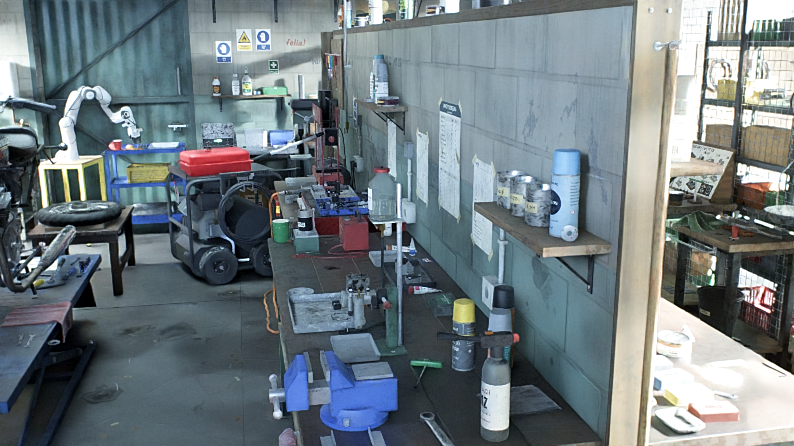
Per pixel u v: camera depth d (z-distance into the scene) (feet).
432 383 6.741
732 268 12.762
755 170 19.613
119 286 18.438
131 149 24.351
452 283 9.550
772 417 6.212
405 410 6.247
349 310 7.274
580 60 5.827
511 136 7.398
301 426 5.996
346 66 17.383
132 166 24.953
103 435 11.813
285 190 17.499
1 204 11.532
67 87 25.409
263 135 25.083
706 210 14.660
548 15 6.391
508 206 6.656
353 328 7.971
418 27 10.888
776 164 13.987
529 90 6.887
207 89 25.374
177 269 20.606
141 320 16.792
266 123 26.006
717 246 12.861
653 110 5.149
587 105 5.755
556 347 6.598
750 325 15.141
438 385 6.701
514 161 7.359
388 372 6.062
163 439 11.702
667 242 19.034
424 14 26.217
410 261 10.265
